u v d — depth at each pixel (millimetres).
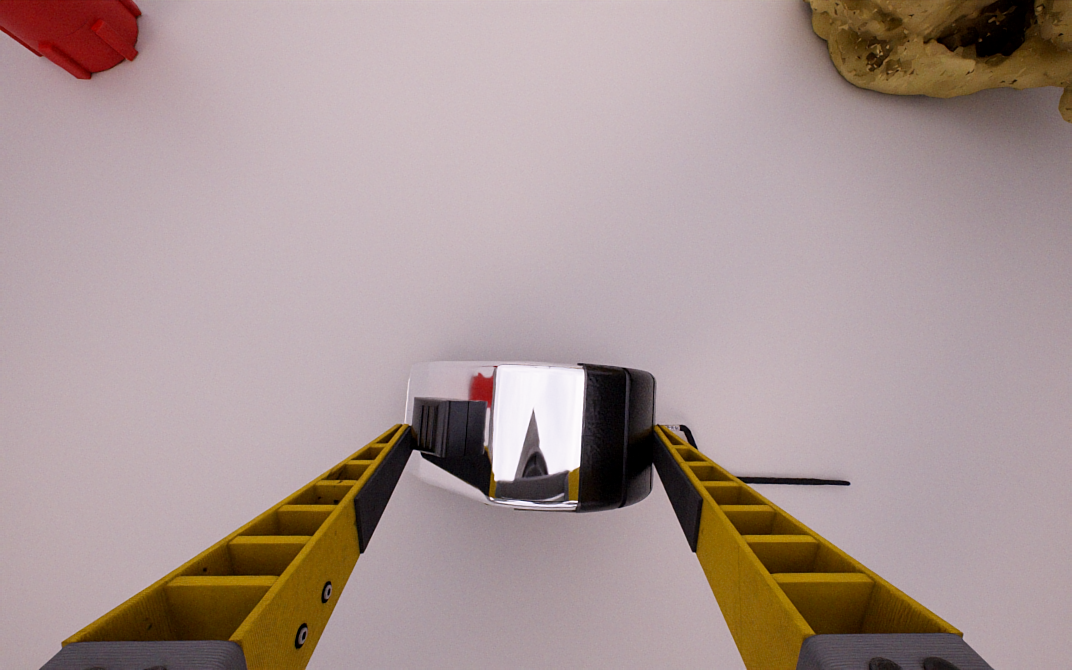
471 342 175
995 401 192
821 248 193
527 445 110
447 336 175
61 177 169
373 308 173
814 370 186
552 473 110
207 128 175
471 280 178
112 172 170
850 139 199
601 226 185
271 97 179
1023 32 178
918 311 193
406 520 166
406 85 184
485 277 179
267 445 165
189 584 68
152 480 160
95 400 162
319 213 175
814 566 83
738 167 193
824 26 192
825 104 200
